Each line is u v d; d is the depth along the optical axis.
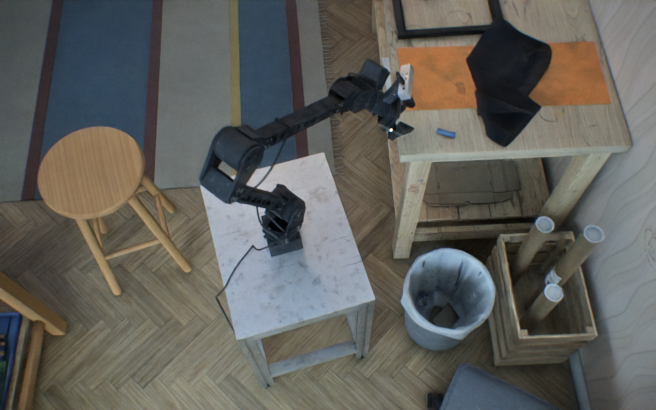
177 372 2.175
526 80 1.763
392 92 1.549
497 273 2.072
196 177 2.523
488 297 1.957
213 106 2.681
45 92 2.733
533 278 2.280
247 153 1.198
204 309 2.277
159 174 2.533
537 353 2.029
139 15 2.928
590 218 1.972
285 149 2.575
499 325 2.076
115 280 2.220
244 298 1.656
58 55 2.827
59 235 2.424
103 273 2.164
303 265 1.696
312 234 1.737
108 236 2.418
